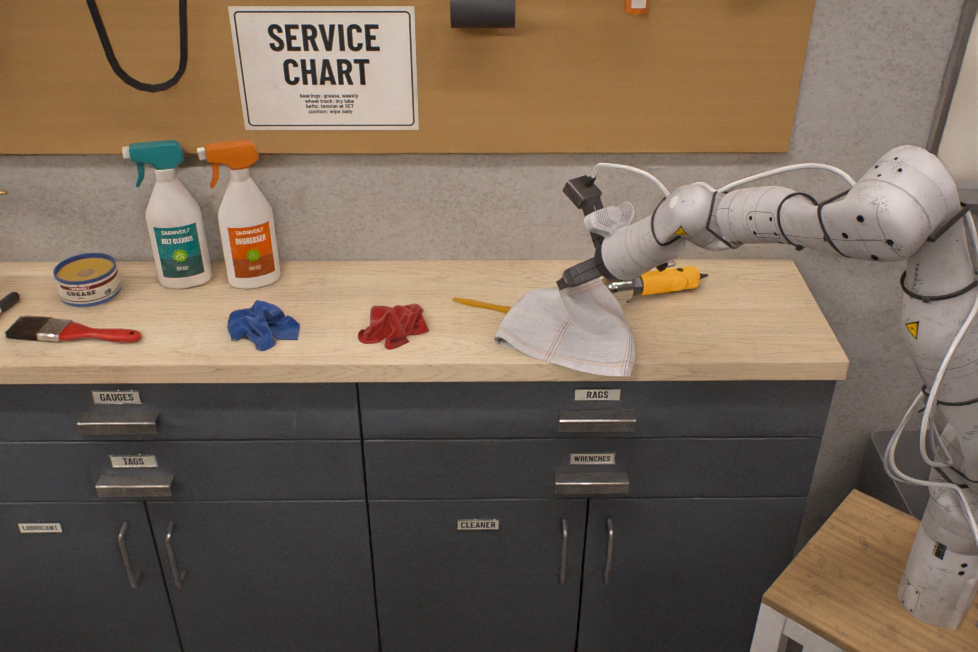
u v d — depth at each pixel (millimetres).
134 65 1617
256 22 1581
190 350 1586
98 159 1727
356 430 1663
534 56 1618
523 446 1687
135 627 1931
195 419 1646
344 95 1650
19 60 1610
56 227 1800
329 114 1668
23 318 1639
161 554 1821
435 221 1803
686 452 1699
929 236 1001
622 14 1581
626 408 1644
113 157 1726
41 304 1704
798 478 1736
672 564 1852
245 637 1952
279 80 1634
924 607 1361
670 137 1699
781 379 1584
